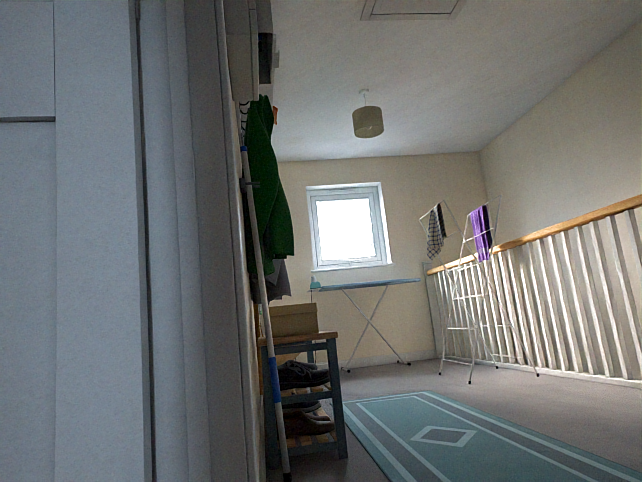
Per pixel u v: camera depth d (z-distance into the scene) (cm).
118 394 59.4
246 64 138.6
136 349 60.7
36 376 59.8
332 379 173.0
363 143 499.4
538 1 297.8
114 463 57.8
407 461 155.8
